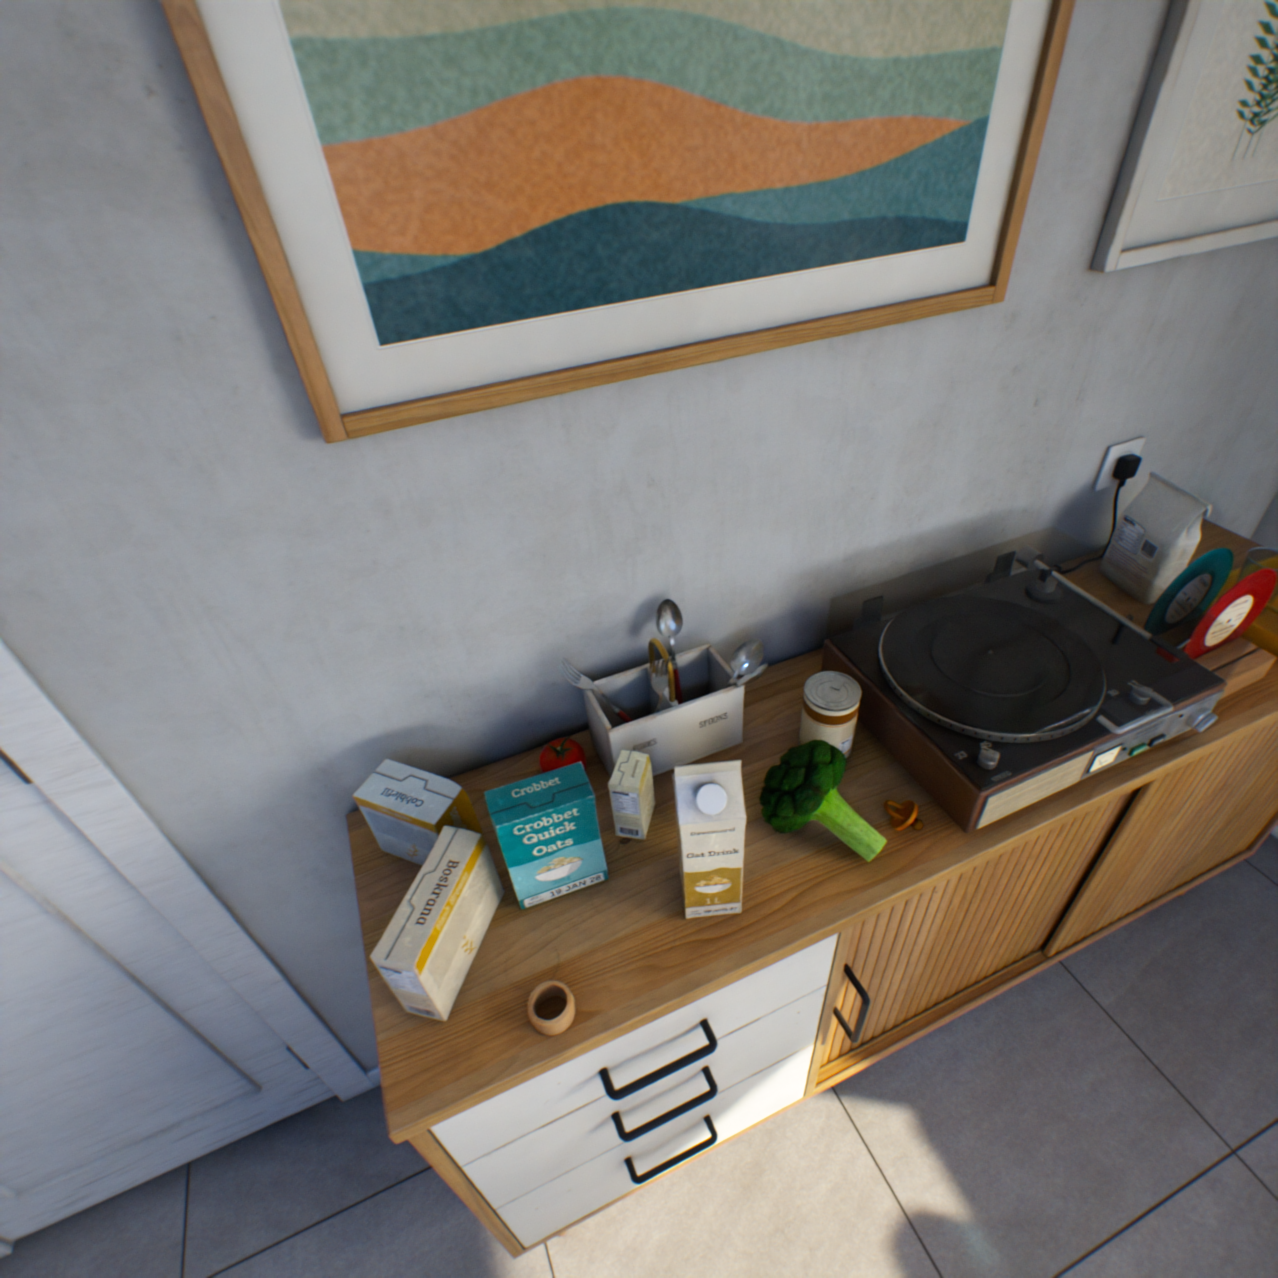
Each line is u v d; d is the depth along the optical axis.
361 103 0.578
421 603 0.879
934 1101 1.396
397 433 0.751
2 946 0.924
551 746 1.004
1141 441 1.258
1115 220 0.944
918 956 1.148
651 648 0.988
